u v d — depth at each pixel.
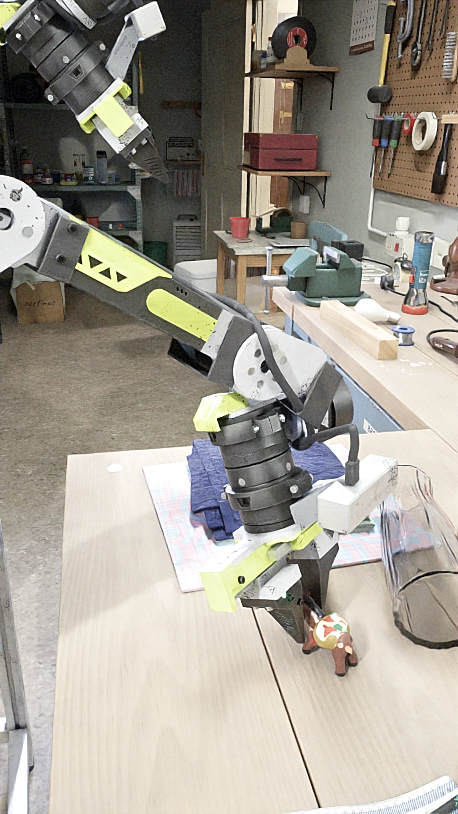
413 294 1.546
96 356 3.876
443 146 1.964
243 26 4.138
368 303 1.444
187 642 0.565
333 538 0.572
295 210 3.575
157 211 6.127
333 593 0.627
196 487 0.752
